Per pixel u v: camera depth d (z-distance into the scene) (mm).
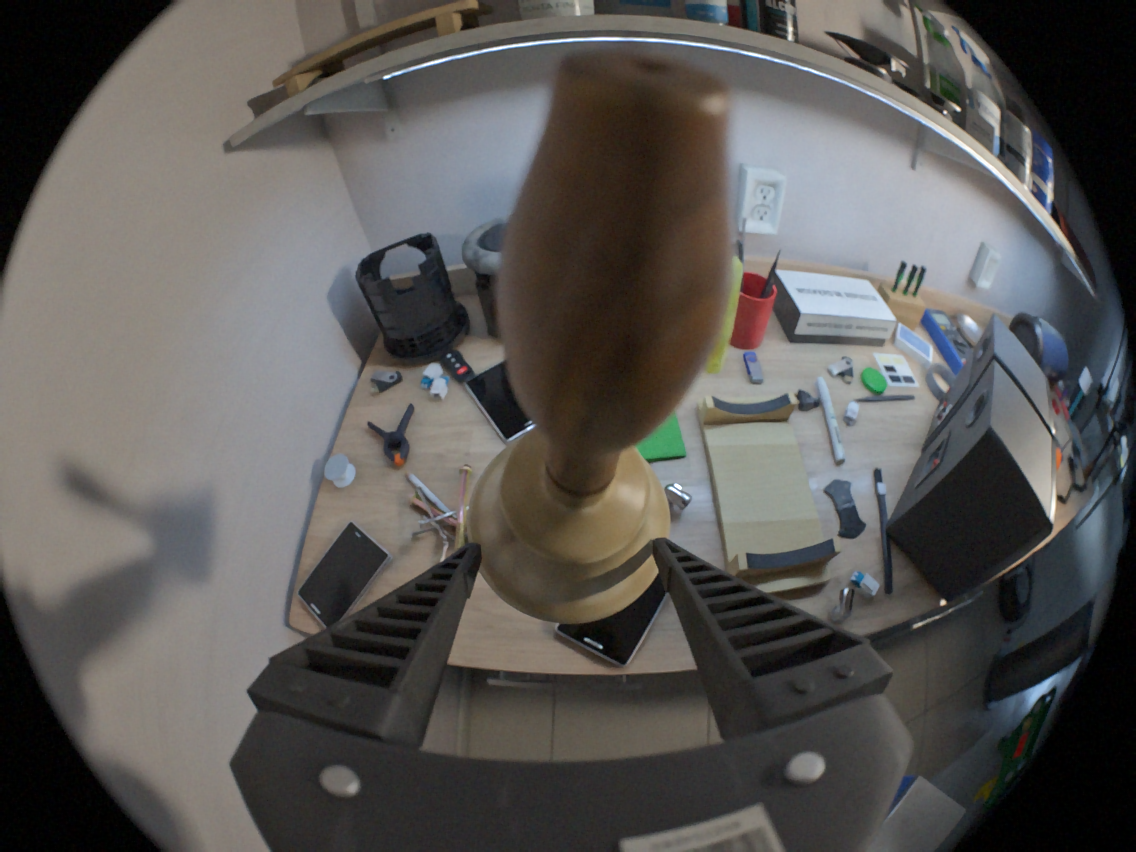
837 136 397
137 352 208
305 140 397
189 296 270
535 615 147
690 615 99
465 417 541
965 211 386
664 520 158
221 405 338
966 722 528
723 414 463
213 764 179
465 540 442
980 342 321
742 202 517
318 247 496
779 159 467
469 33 208
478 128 474
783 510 403
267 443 418
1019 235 323
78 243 88
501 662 361
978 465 217
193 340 287
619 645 353
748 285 539
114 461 181
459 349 619
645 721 948
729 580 108
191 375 288
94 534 142
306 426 501
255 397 396
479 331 638
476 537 155
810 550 354
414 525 457
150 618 190
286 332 449
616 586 142
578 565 112
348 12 256
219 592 303
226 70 176
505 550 138
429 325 566
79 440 134
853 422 470
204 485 307
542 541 109
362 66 219
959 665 721
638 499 114
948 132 166
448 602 104
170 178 187
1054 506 127
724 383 530
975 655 704
